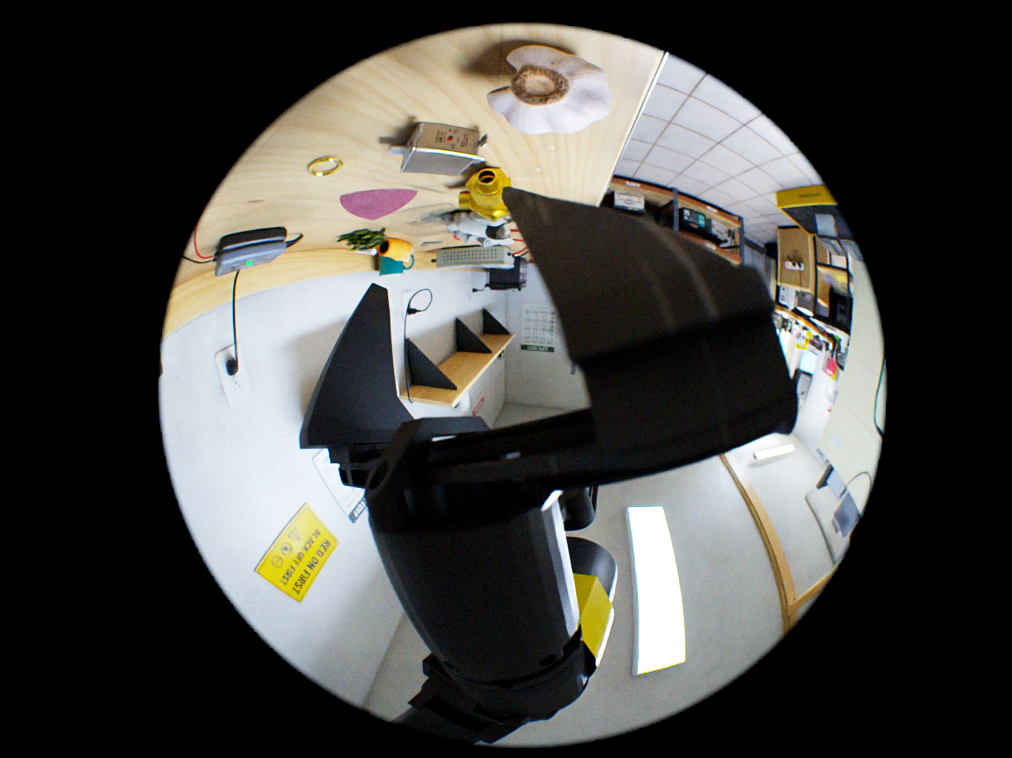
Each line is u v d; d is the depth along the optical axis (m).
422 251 0.781
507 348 2.574
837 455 0.373
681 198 1.202
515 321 2.434
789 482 1.226
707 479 1.615
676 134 0.505
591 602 0.067
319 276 0.383
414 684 0.296
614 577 0.102
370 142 0.079
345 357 0.079
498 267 0.817
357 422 0.082
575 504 0.102
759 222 0.945
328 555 0.407
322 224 0.218
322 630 0.215
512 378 2.713
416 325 0.909
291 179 0.068
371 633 0.428
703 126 0.321
